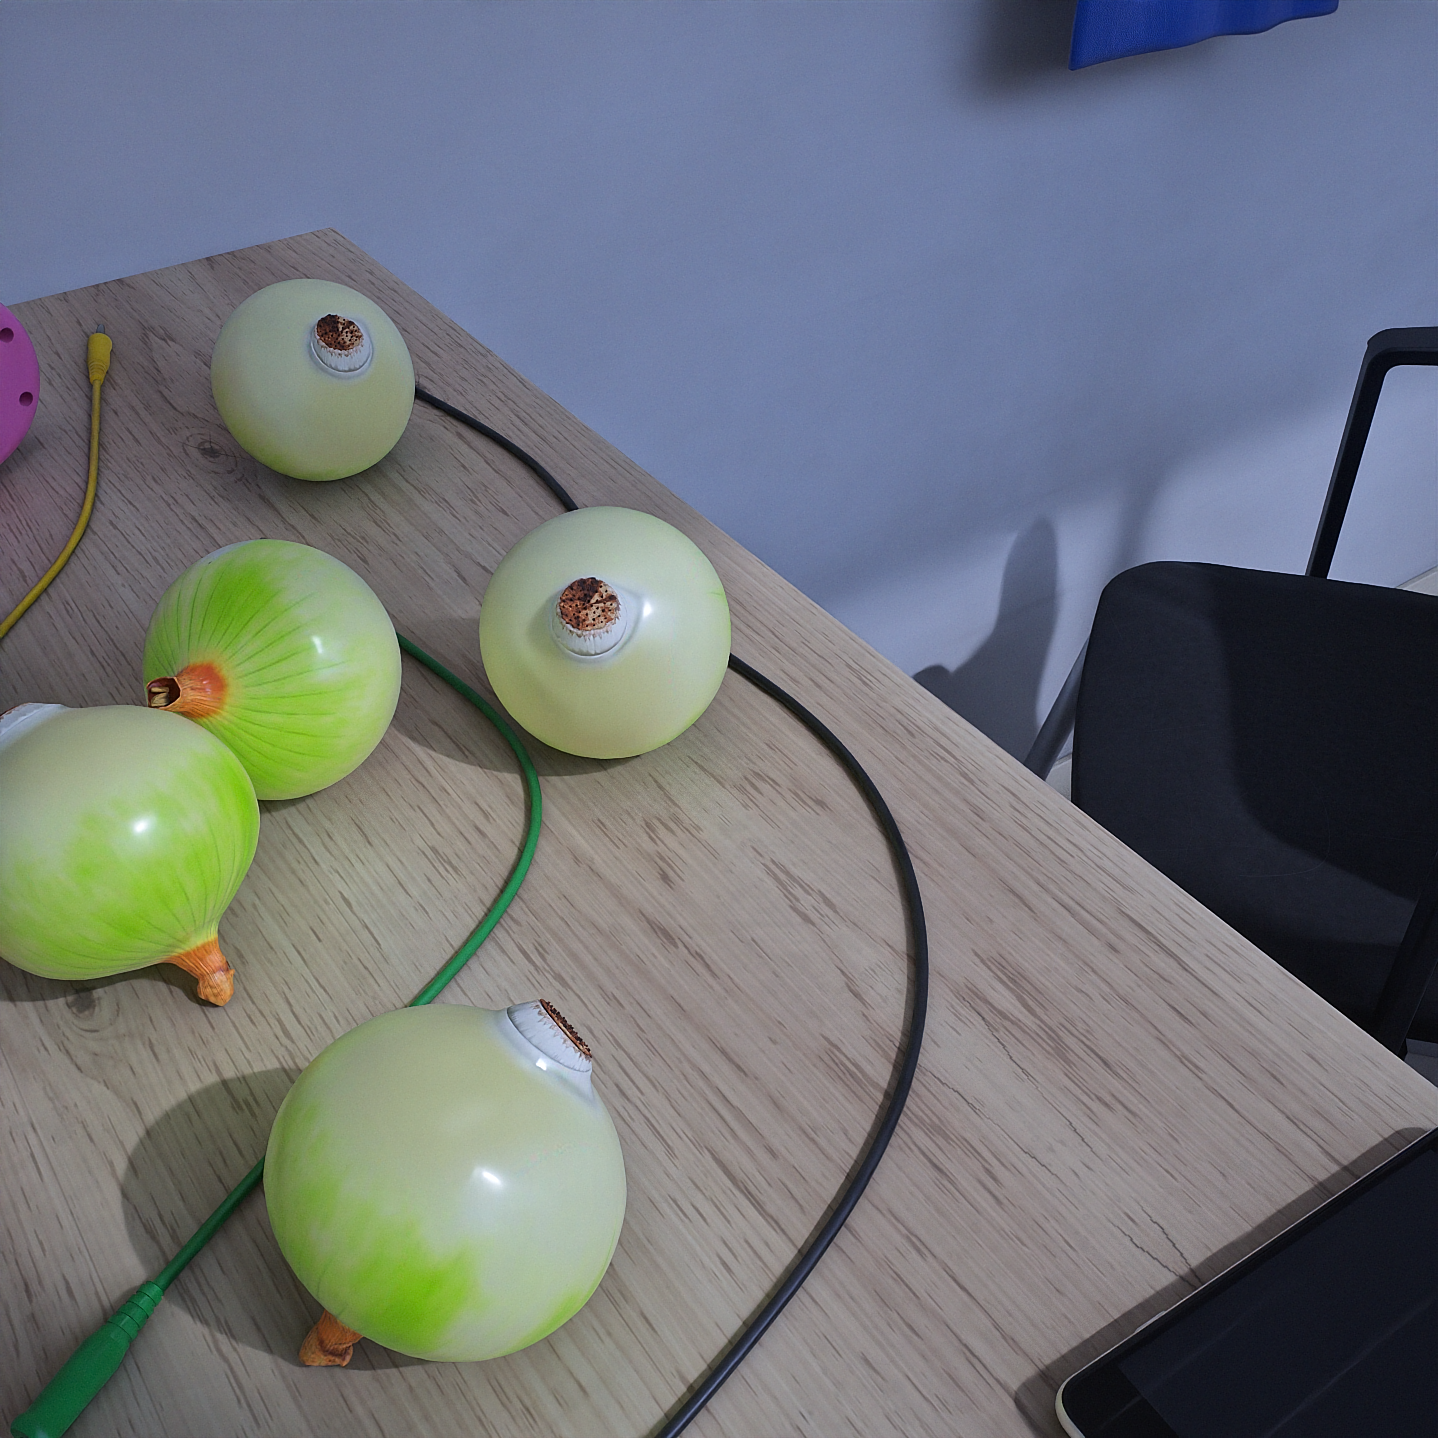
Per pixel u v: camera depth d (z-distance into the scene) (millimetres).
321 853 484
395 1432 344
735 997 439
